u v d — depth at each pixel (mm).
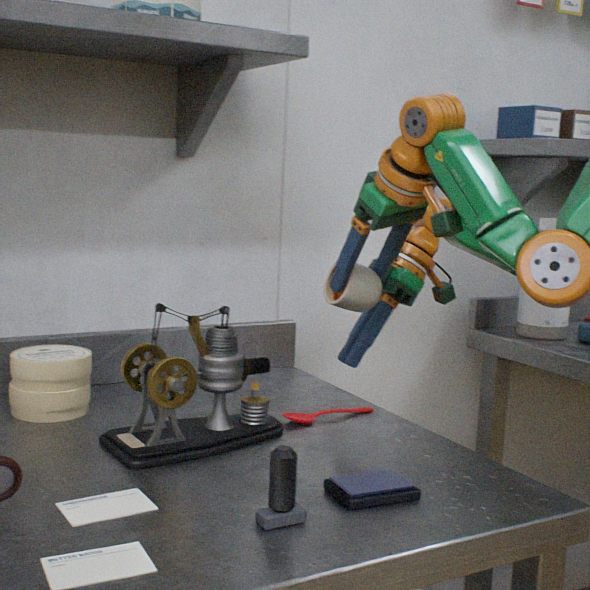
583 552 1946
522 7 1581
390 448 974
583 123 1505
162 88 1248
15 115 1148
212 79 1135
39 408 1013
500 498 834
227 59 1089
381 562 692
